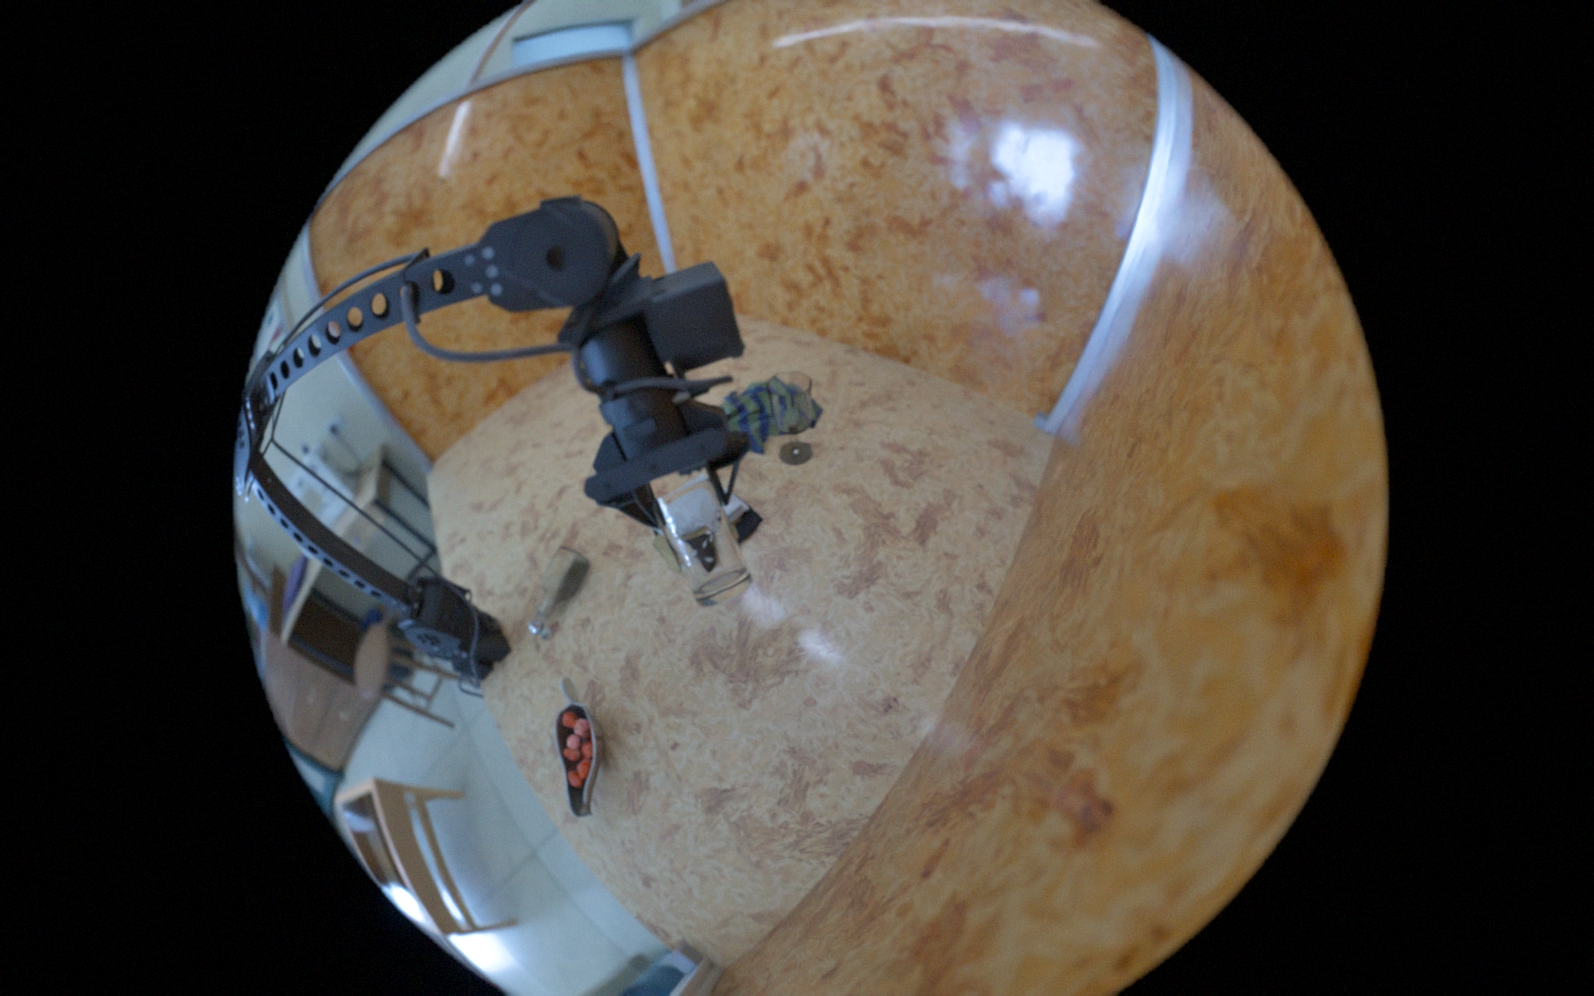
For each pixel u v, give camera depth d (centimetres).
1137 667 10.8
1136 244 34.4
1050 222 43.3
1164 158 20.3
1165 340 20.9
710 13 31.9
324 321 6.5
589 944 43.1
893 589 49.6
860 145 51.9
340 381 58.1
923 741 35.7
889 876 16.7
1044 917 5.2
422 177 30.9
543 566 53.2
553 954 34.7
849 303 84.6
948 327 72.5
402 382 57.9
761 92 50.0
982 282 60.1
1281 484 5.7
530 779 31.5
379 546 96.4
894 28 27.2
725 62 45.1
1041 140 33.2
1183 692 7.3
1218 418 11.0
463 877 43.9
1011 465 64.0
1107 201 33.9
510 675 40.7
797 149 59.1
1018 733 17.6
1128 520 18.7
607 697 40.1
